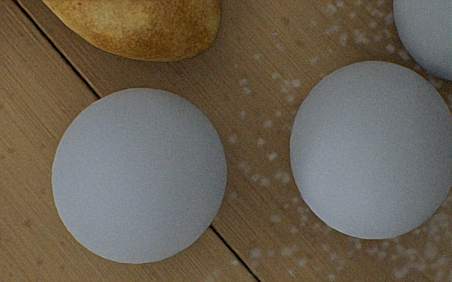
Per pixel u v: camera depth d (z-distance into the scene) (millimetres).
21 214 453
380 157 387
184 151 384
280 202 455
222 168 401
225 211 454
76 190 391
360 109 394
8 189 456
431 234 452
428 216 407
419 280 447
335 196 395
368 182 388
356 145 389
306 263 449
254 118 464
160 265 448
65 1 428
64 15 434
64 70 469
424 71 470
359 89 401
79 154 390
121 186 381
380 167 387
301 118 413
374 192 389
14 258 448
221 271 448
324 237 451
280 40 473
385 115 392
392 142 388
